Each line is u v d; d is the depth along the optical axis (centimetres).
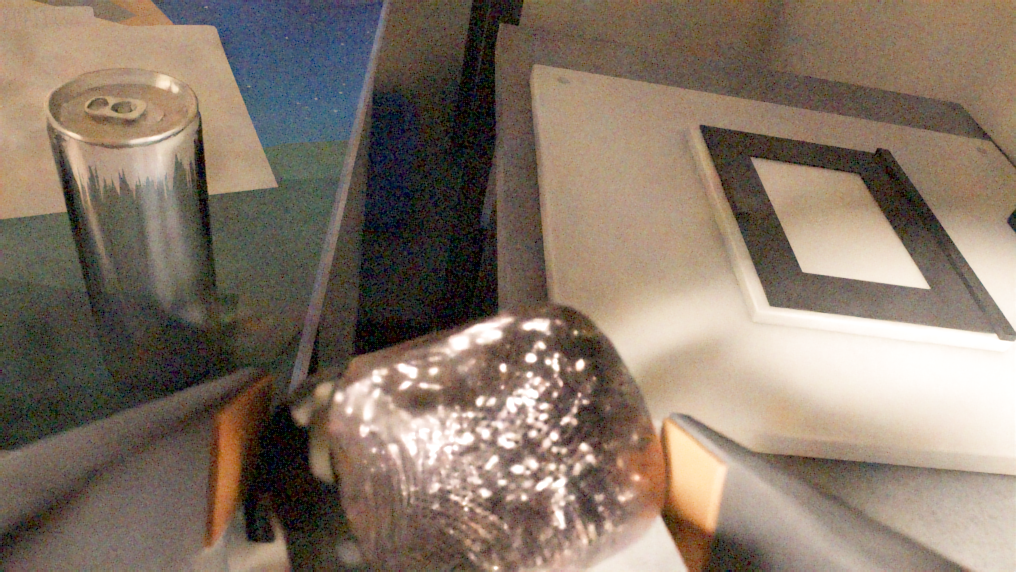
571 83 77.9
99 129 29.3
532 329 10.8
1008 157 90.4
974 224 72.1
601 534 10.3
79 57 58.7
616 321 52.8
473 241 121.4
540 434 9.9
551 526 10.1
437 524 10.1
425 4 155.1
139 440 7.8
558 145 68.5
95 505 6.5
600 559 10.8
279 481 10.7
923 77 108.1
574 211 61.5
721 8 156.8
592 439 10.0
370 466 10.4
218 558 11.5
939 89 104.3
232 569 11.3
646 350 51.3
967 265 62.9
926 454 49.8
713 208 64.9
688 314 54.8
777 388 50.9
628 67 88.4
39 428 35.6
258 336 42.2
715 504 10.2
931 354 56.5
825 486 48.3
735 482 9.8
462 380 10.5
